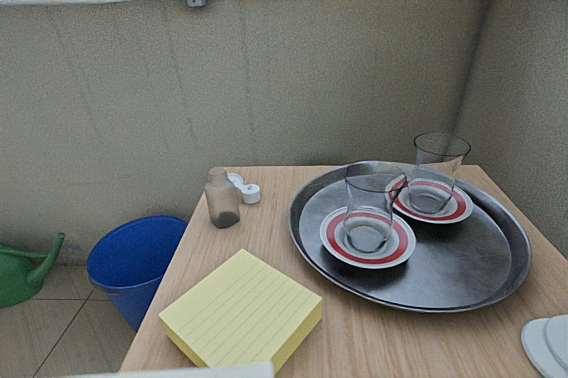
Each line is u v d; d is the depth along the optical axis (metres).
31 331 0.999
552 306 0.296
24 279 1.071
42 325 1.014
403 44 0.729
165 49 0.765
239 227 0.409
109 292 0.815
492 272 0.328
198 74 0.794
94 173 0.980
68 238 1.146
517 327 0.280
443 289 0.313
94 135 0.906
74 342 0.960
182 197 1.013
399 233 0.360
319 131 0.861
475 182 0.473
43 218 1.098
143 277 1.084
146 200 1.028
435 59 0.743
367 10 0.695
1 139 0.931
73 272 1.196
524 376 0.247
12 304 1.078
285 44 0.744
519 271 0.311
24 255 1.025
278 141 0.885
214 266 0.355
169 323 0.265
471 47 0.724
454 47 0.726
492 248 0.356
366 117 0.832
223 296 0.285
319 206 0.434
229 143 0.897
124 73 0.803
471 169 0.504
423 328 0.283
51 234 1.139
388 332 0.281
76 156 0.949
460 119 0.800
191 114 0.855
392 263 0.320
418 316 0.293
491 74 0.666
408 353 0.265
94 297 1.096
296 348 0.272
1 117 0.891
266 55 0.760
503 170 0.626
